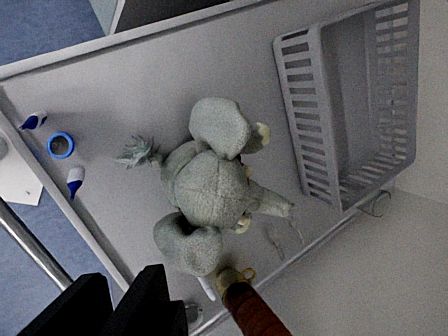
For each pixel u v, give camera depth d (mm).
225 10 386
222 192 263
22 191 1091
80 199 371
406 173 815
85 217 380
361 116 621
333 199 504
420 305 539
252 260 578
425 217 732
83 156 358
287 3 446
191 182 268
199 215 268
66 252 1255
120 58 348
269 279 616
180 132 416
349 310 574
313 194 595
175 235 274
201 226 278
